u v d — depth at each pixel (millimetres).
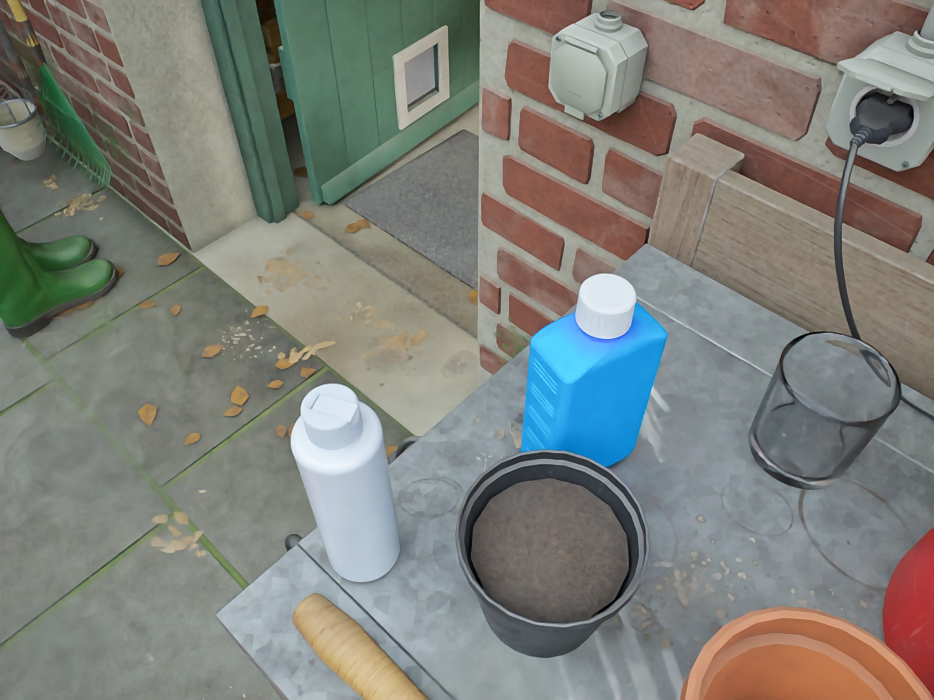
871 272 577
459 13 2179
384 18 1941
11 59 1925
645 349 458
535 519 448
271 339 1781
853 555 513
